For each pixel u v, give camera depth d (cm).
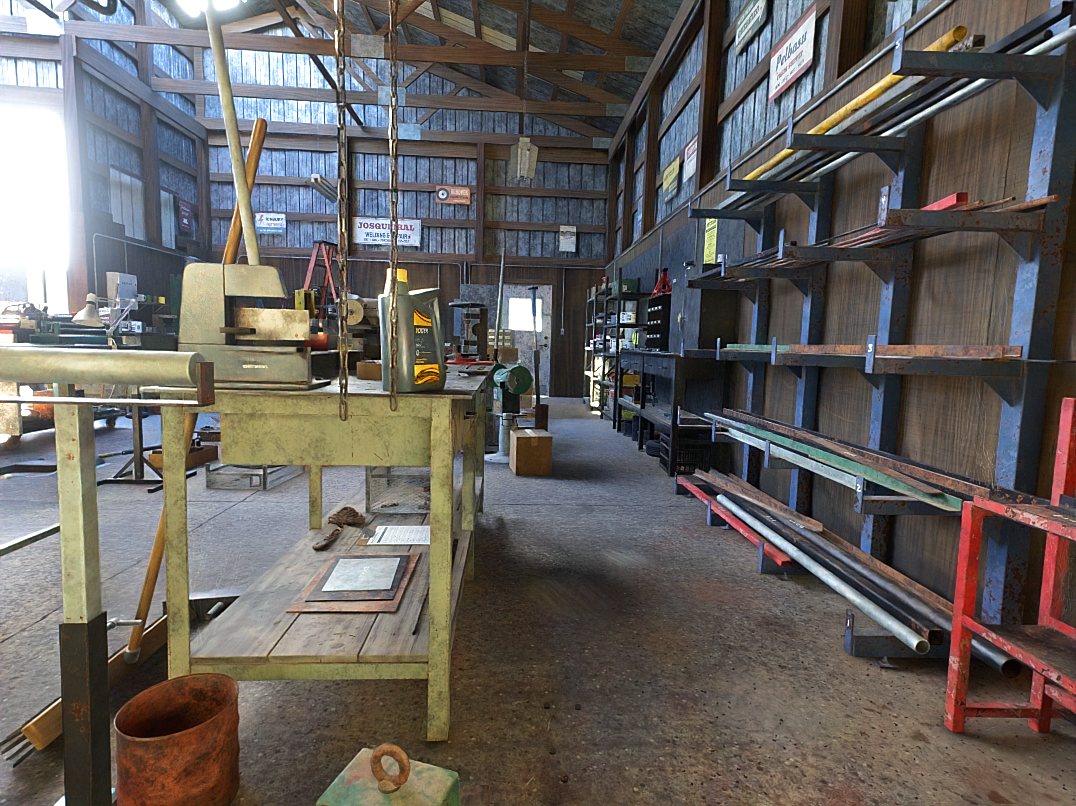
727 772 137.2
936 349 195.5
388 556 204.2
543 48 831.6
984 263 208.9
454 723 151.5
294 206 1022.8
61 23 700.1
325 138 1010.5
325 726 149.3
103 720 85.2
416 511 260.5
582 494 382.8
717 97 525.2
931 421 232.4
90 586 82.1
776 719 157.2
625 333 847.0
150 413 708.7
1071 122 175.5
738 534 310.3
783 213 362.3
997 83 206.2
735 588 240.8
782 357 247.3
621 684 170.6
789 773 137.7
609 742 146.0
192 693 133.8
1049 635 147.8
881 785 135.2
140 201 851.6
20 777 131.5
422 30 912.2
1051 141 176.7
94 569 82.8
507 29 816.9
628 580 245.5
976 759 145.2
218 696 134.2
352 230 1027.6
